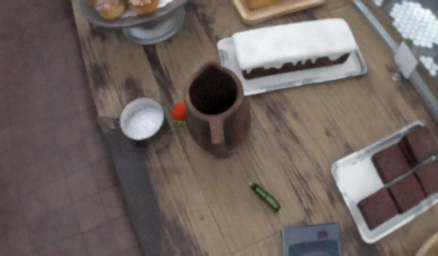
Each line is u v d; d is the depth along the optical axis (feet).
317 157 2.441
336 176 2.331
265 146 2.506
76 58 6.304
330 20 2.591
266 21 2.957
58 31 6.669
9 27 6.971
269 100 2.648
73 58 6.313
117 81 2.834
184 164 2.502
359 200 2.283
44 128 5.752
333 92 2.634
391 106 2.547
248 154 2.493
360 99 2.592
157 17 2.360
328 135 2.499
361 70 2.670
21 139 5.710
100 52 2.980
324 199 2.318
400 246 2.124
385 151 2.305
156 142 2.380
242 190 2.394
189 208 2.373
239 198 2.373
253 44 2.514
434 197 2.210
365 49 2.774
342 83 2.659
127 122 2.459
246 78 2.674
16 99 6.081
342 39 2.498
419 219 2.181
